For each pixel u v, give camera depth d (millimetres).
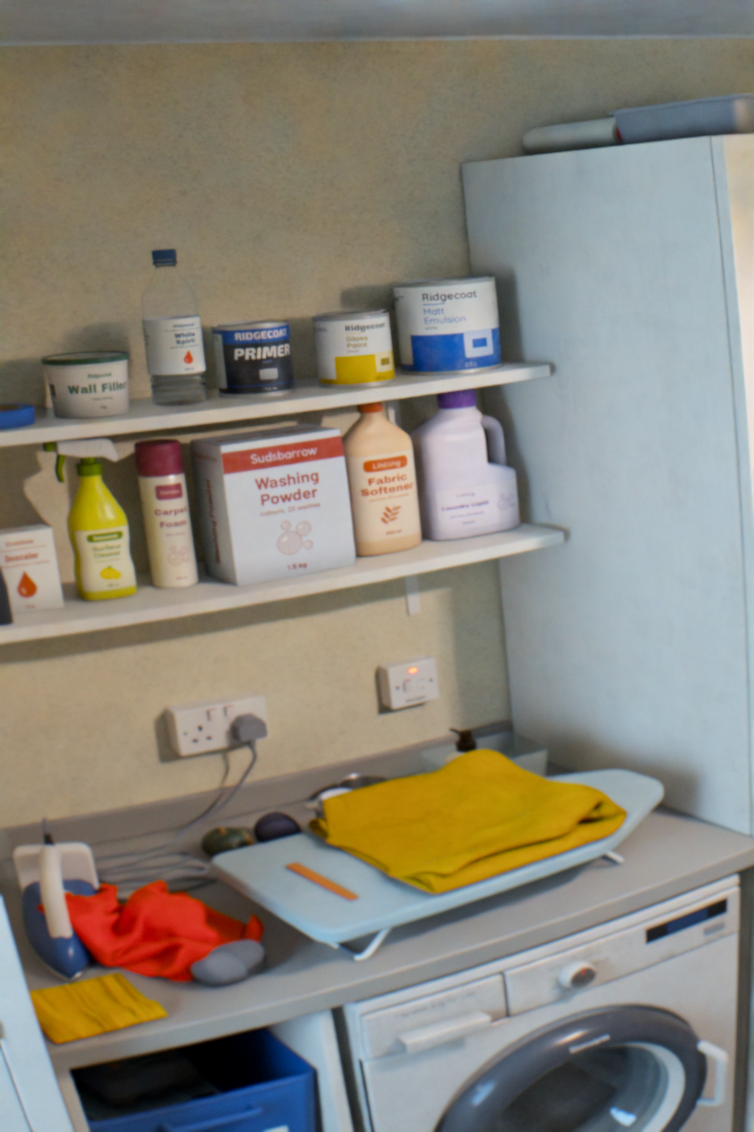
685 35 2742
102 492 1969
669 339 2041
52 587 1903
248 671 2172
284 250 2301
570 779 1994
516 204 2336
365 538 2142
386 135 2414
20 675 1999
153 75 2234
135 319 2170
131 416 1942
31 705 1998
